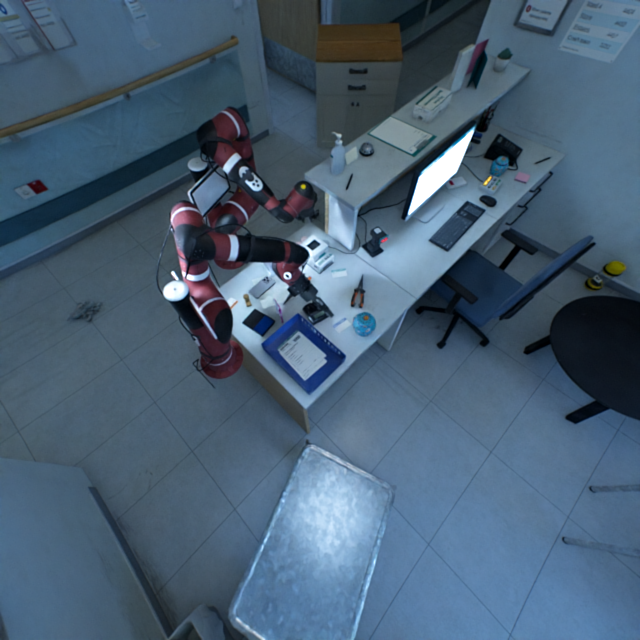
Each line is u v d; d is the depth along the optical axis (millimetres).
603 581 1866
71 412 2305
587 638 1768
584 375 1976
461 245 2012
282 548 1272
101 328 2615
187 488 2066
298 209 1452
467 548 1914
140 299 2743
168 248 3008
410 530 1951
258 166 3553
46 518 1593
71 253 2983
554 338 2091
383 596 1817
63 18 2240
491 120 2582
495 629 1768
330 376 1616
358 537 1285
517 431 2211
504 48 2292
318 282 1891
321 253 1864
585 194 2464
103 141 2728
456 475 2085
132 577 1796
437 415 2261
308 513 1323
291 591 1214
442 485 2059
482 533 1947
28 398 2359
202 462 2134
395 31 3225
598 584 1860
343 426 2230
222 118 1346
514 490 2049
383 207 2170
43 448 2200
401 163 1848
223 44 2868
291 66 4203
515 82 2199
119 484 2086
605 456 2146
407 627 1765
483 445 2169
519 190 2231
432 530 1951
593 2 1954
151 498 2045
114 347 2535
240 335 1731
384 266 1942
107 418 2279
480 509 2001
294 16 3768
